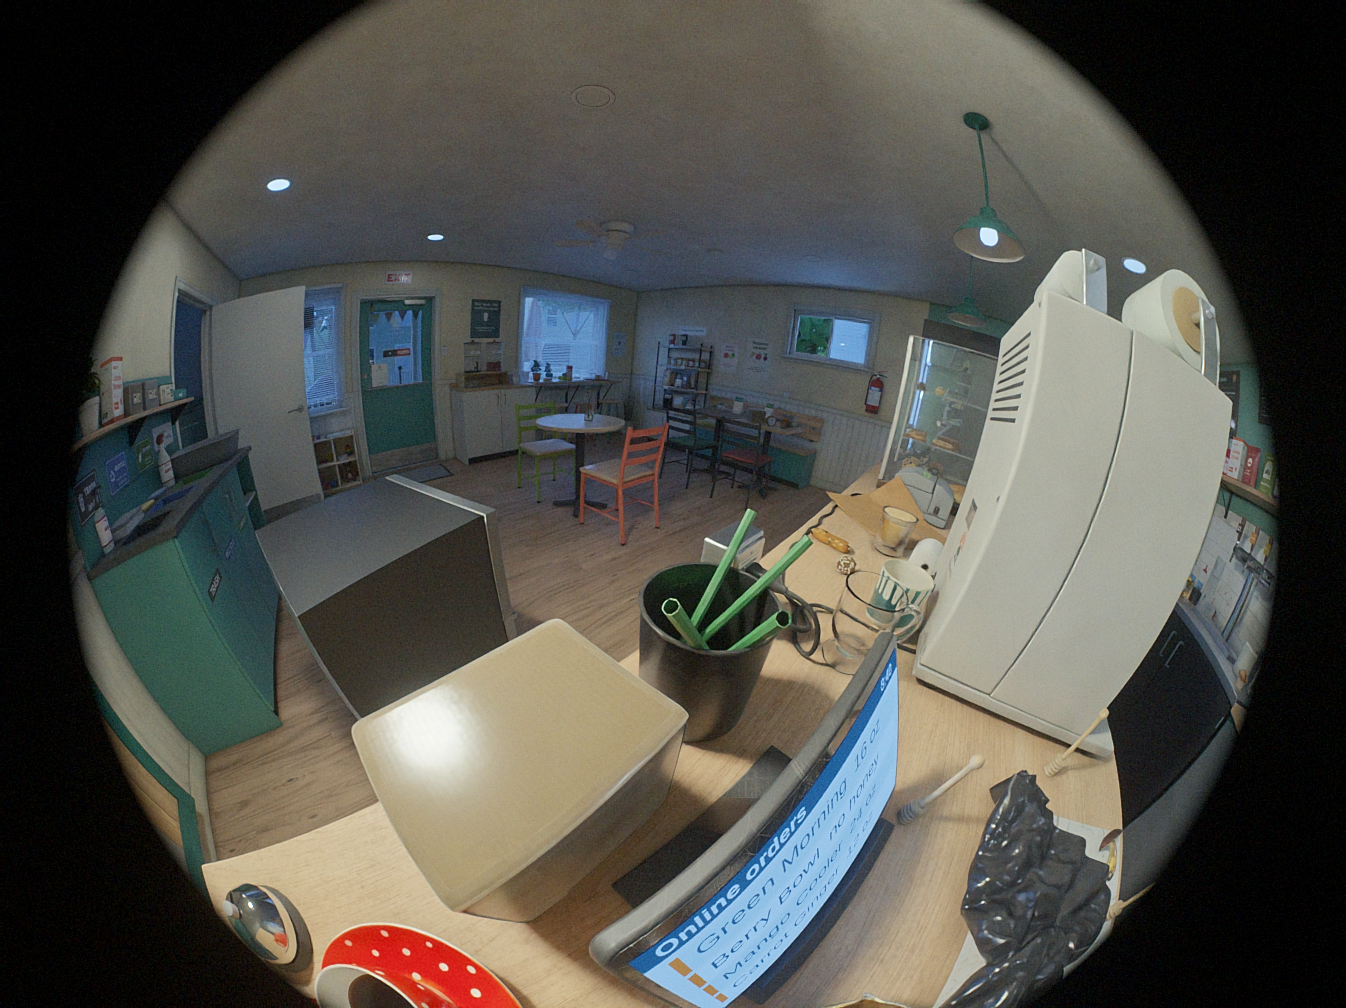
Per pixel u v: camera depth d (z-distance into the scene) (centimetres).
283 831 33.4
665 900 7.0
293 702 79.4
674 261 327.8
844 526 78.9
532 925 11.7
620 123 93.3
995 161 49.8
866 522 81.7
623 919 6.3
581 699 17.3
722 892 7.9
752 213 185.5
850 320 335.4
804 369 384.3
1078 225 47.2
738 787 23.8
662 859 17.8
